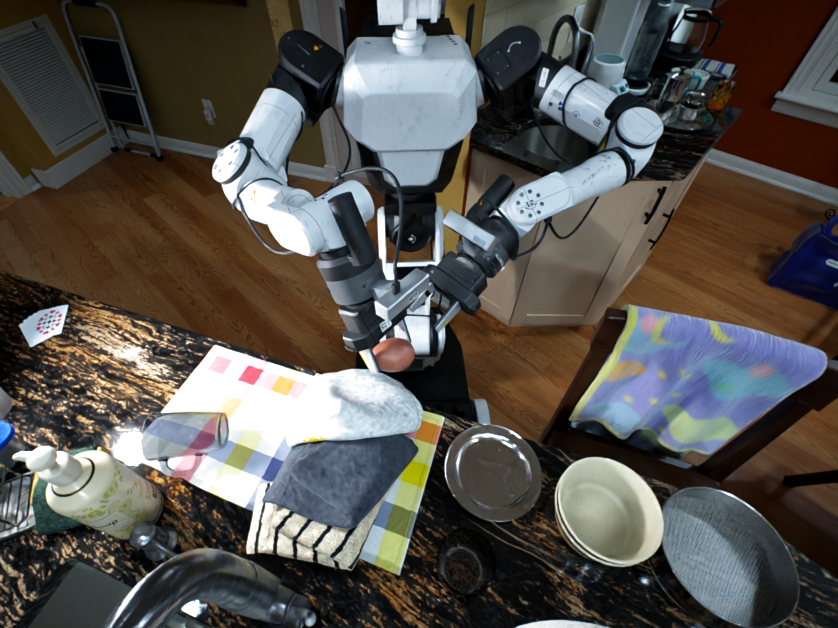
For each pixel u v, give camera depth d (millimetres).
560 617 596
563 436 1067
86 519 573
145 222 2655
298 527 634
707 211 2650
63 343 917
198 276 2338
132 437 777
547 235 1542
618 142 759
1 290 1023
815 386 766
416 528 672
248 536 668
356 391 793
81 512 555
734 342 768
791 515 1515
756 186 2815
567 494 677
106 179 2975
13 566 645
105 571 640
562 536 662
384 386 810
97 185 2928
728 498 650
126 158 3153
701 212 2644
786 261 2128
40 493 667
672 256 2390
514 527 671
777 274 2173
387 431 727
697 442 958
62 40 2718
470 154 1526
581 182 744
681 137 1448
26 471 739
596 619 594
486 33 1227
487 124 1467
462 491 699
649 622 591
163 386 845
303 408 795
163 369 871
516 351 1987
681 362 814
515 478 717
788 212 2633
